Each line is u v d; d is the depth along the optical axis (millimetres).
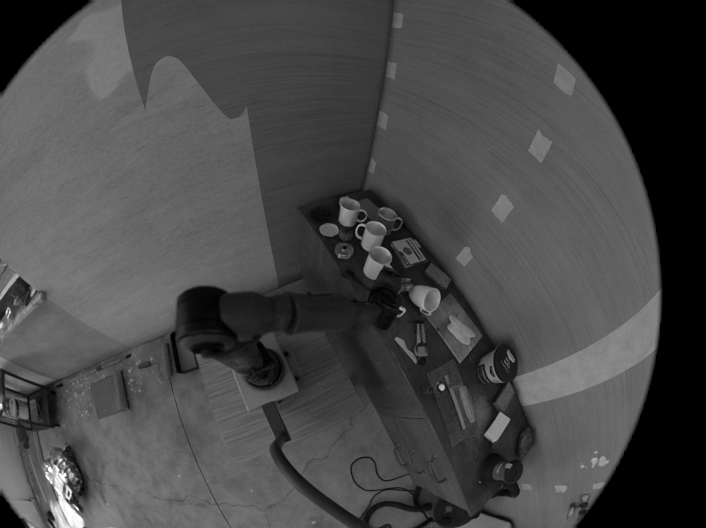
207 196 769
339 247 823
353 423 1159
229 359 324
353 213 833
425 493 777
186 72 347
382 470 996
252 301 239
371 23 318
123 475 859
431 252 835
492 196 462
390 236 879
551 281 347
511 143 309
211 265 1103
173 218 769
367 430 1133
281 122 634
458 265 715
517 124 254
